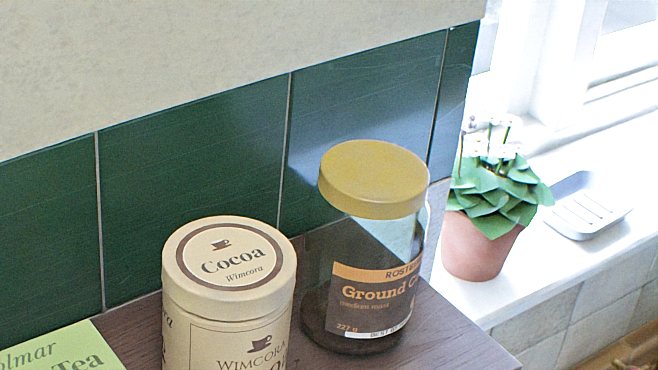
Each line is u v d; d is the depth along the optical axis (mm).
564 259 1119
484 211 998
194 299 614
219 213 766
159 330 744
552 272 1102
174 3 629
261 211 790
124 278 752
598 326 1268
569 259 1120
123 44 627
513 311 1068
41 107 622
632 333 1337
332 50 728
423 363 726
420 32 766
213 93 692
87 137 656
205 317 619
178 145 703
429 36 775
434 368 723
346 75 751
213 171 737
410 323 756
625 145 1298
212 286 615
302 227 828
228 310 612
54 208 676
